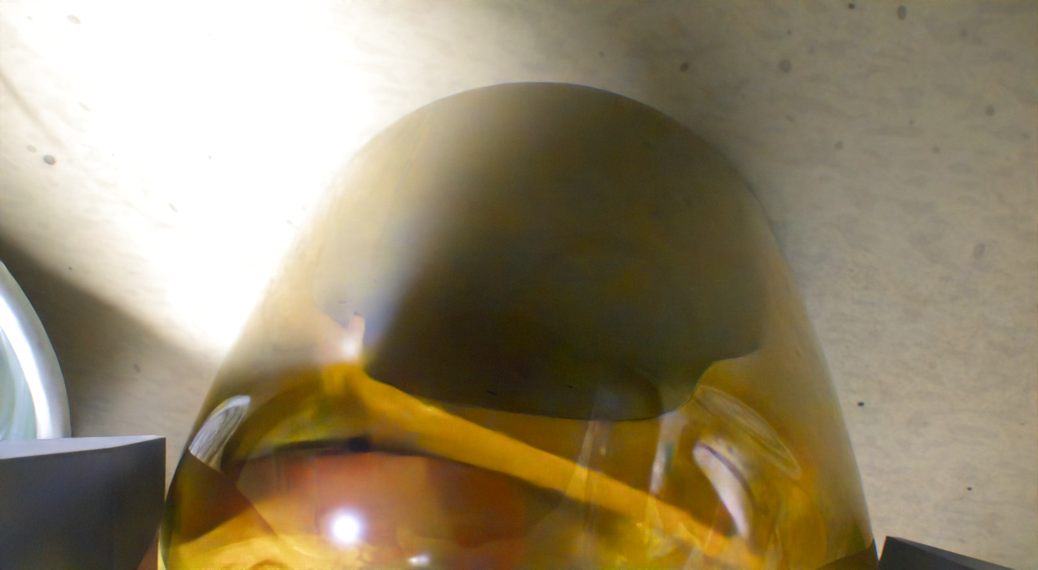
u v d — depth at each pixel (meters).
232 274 0.164
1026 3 0.122
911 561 0.097
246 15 0.139
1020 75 0.127
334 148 0.148
